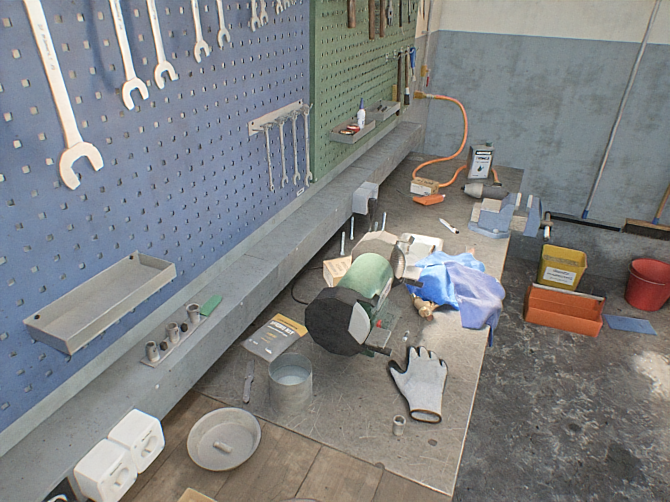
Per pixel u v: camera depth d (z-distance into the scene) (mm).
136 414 836
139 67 803
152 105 877
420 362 1137
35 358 745
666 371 2430
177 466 934
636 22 2497
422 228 1853
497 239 1789
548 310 2800
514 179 2338
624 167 2844
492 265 1624
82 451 760
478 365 1199
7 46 600
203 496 849
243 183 1194
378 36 1868
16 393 728
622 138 2776
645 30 2497
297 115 1382
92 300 807
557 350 2553
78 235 767
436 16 2771
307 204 1606
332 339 1112
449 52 2950
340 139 1626
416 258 1650
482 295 1434
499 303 1416
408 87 2266
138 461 806
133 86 751
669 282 2887
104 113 759
